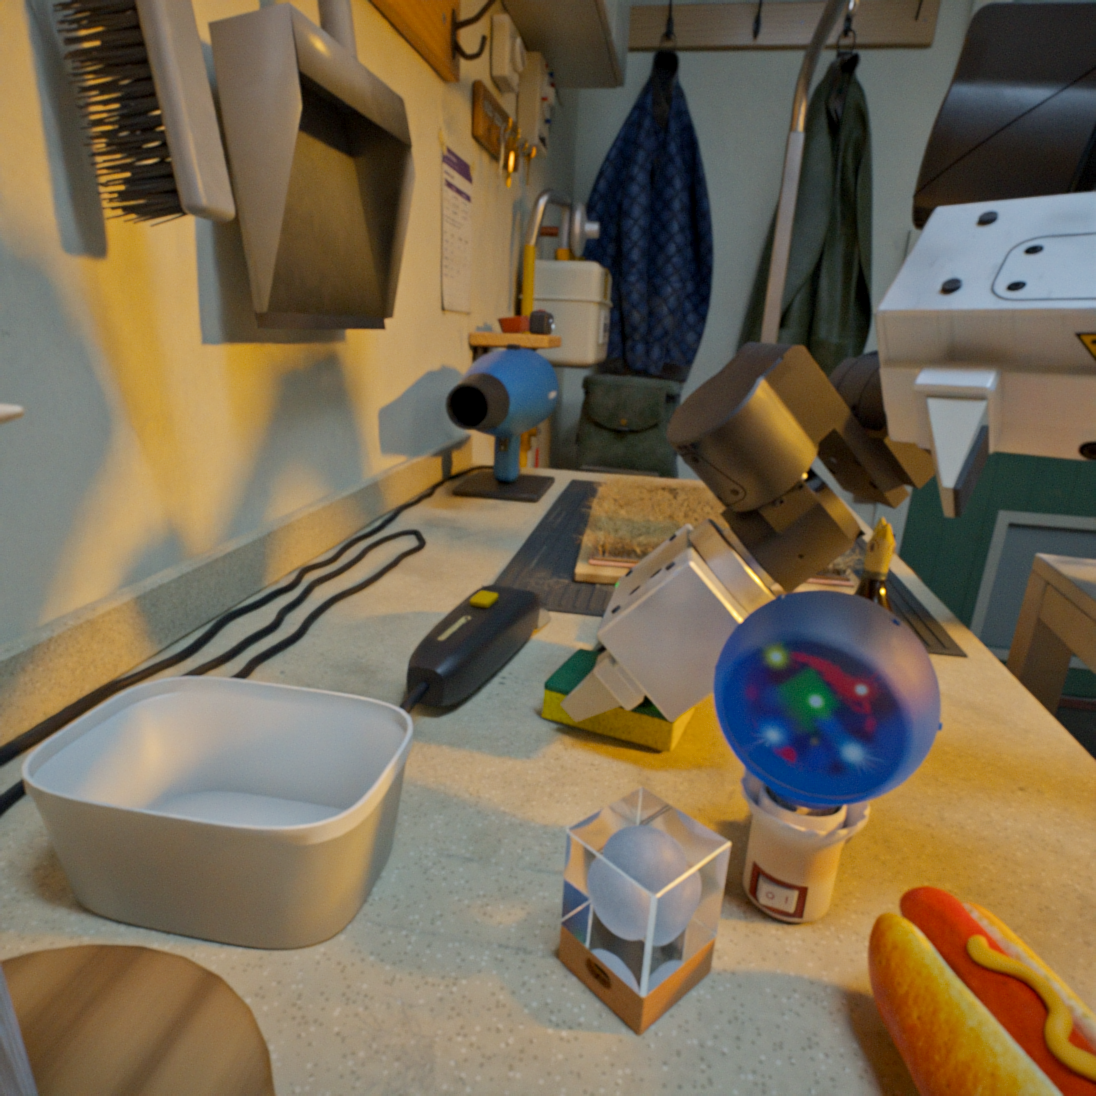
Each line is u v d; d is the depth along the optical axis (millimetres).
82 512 431
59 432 409
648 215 1903
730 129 1933
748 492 364
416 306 934
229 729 341
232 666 476
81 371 420
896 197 1910
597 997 253
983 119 265
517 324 1167
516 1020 243
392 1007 245
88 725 302
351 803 338
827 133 1806
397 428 912
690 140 1907
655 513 791
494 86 1184
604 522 751
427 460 988
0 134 357
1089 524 2052
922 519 2135
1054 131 255
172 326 491
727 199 1982
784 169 1025
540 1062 229
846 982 263
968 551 2138
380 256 698
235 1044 211
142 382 469
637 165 1873
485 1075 224
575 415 2227
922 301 232
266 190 483
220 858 248
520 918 285
